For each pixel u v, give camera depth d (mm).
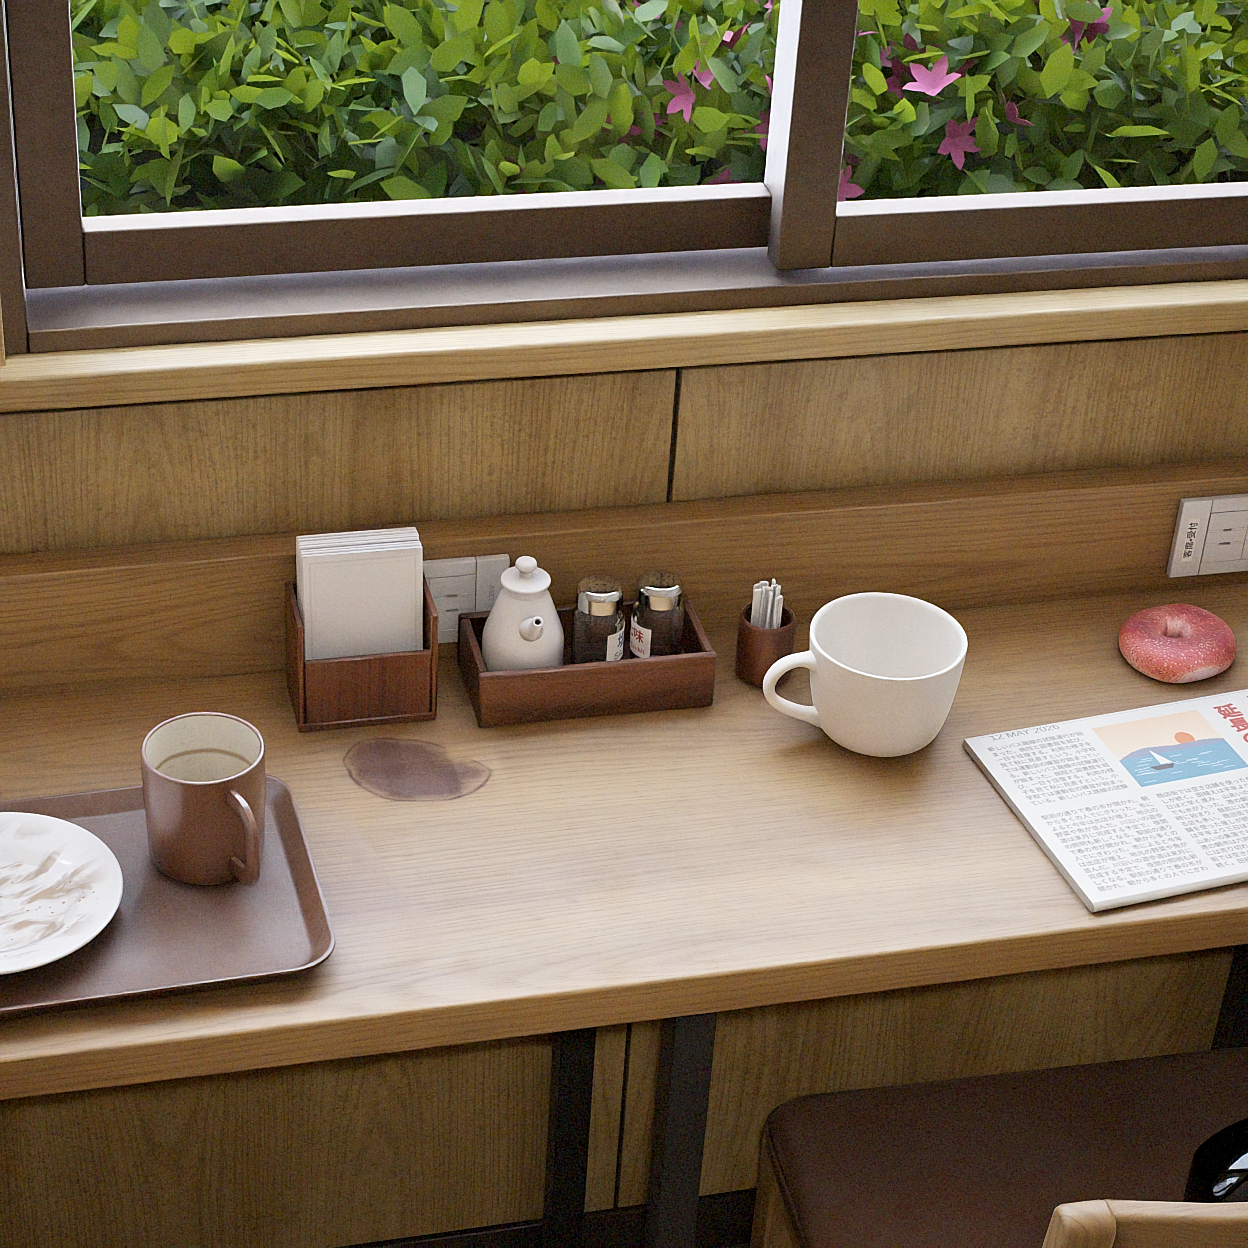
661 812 1811
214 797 1660
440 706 1902
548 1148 2260
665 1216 1874
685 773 1850
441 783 1823
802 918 1724
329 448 1875
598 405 1910
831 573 2004
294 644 1839
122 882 1671
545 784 1830
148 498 1861
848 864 1774
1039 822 1813
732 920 1718
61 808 1756
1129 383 2014
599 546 1938
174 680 1912
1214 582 2102
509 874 1745
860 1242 1861
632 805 1816
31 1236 2226
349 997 1634
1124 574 2074
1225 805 1841
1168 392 2028
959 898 1750
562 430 1914
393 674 1856
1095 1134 1961
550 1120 2240
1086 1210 1405
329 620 1842
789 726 1905
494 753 1857
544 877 1744
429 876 1738
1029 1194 1903
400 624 1858
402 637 1863
